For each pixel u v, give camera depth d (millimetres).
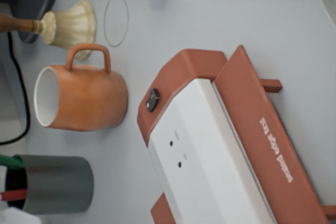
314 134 937
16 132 1523
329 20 925
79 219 1348
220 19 1078
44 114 1251
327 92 924
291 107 968
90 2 1344
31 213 1287
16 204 1322
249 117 965
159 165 1048
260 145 949
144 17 1218
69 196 1295
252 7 1029
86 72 1220
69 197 1296
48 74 1247
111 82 1230
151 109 1053
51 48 1445
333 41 919
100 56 1313
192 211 986
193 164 988
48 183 1277
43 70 1235
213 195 956
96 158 1312
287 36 977
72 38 1326
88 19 1326
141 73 1219
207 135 979
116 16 1279
